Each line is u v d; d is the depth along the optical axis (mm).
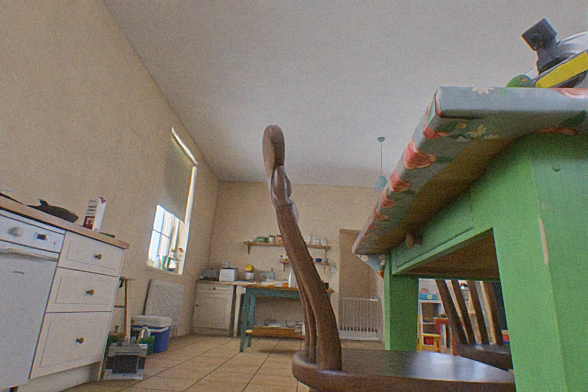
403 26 2915
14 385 1450
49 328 1653
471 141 366
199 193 5658
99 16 2797
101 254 2066
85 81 2673
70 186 2564
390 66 3407
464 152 397
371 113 4246
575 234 310
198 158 5521
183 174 5084
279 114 4387
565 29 2830
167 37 3184
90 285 1969
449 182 490
